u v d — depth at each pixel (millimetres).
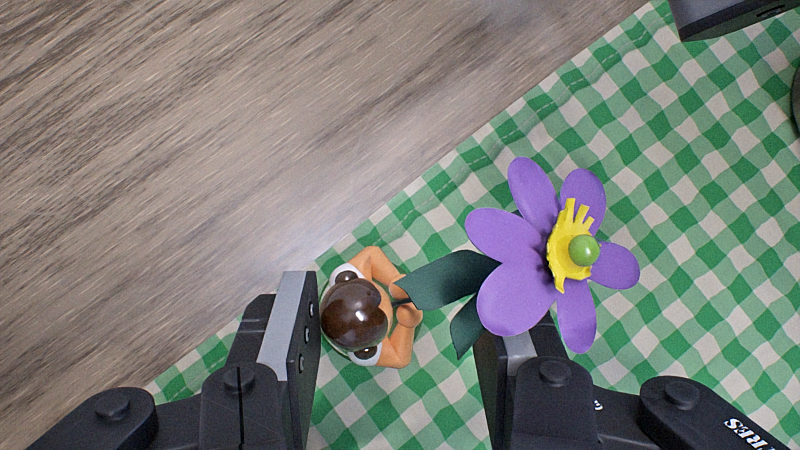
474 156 236
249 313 141
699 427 100
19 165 220
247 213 226
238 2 235
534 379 111
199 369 217
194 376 216
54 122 223
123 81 227
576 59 245
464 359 226
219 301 221
